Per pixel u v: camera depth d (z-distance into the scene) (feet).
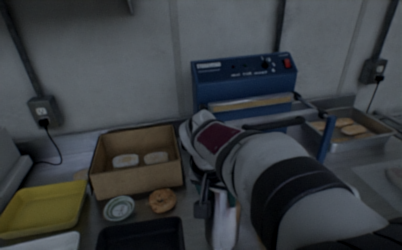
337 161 3.006
